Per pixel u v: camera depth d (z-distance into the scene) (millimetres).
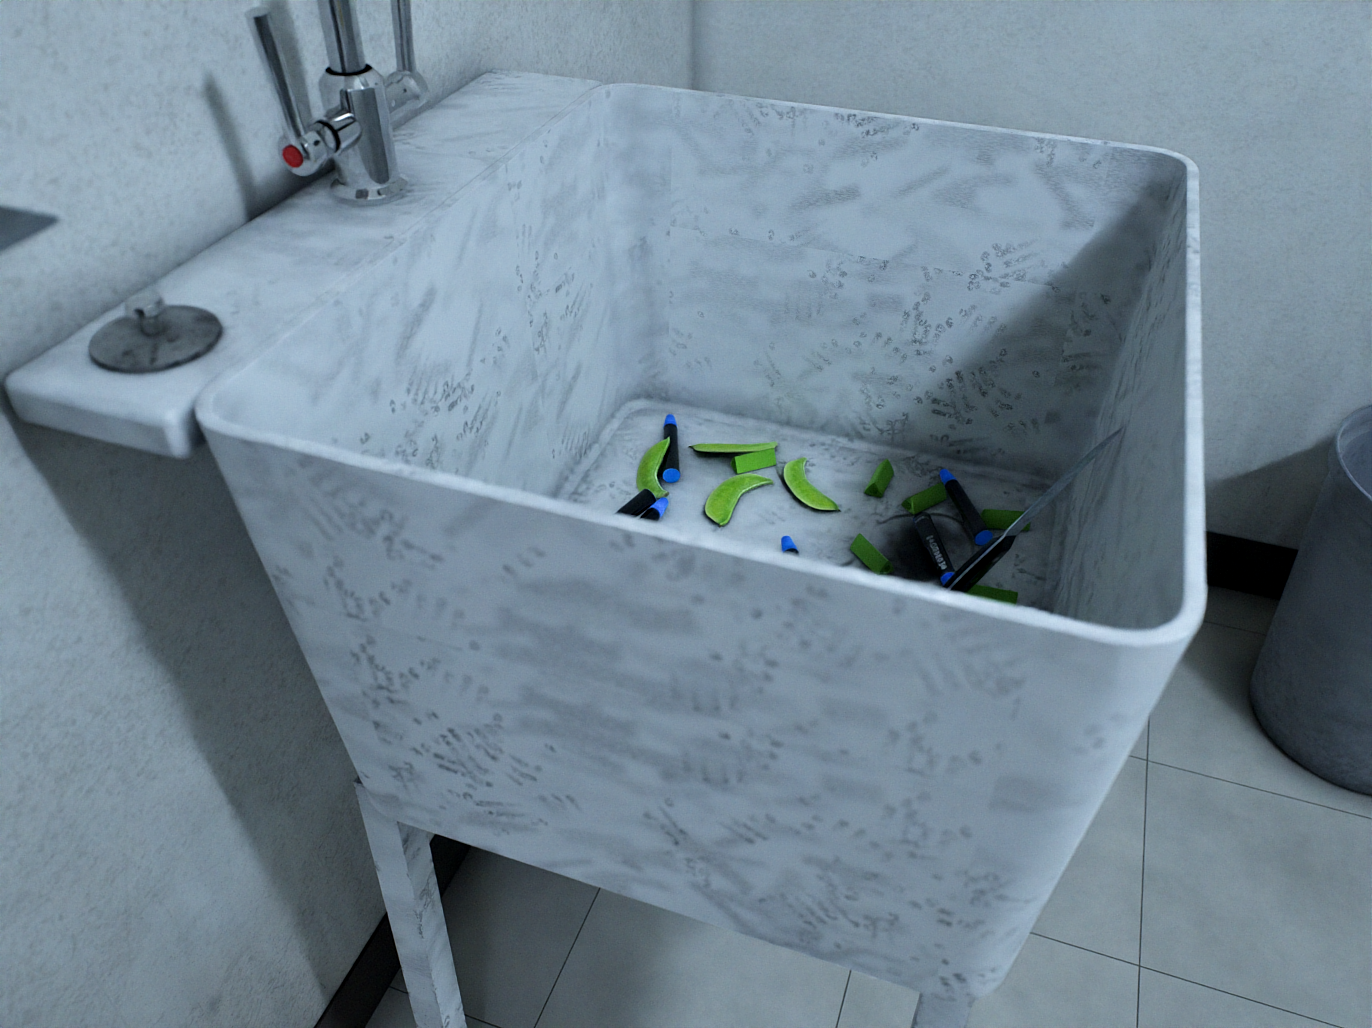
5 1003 686
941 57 1391
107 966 769
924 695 488
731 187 963
